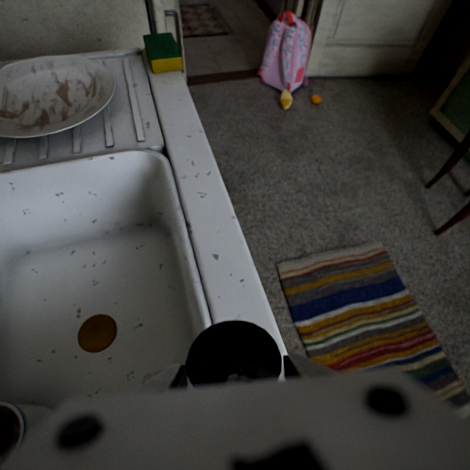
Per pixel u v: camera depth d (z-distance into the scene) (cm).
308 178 159.1
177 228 37.8
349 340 113.7
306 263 130.4
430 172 167.2
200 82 202.4
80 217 51.2
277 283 125.5
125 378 43.5
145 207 54.2
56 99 49.0
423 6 180.3
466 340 116.3
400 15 183.6
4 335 45.8
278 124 182.5
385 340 114.4
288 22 168.9
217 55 224.0
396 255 136.0
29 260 52.8
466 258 137.2
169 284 51.8
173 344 46.5
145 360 45.0
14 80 50.0
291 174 160.0
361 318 118.7
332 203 150.6
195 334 47.0
